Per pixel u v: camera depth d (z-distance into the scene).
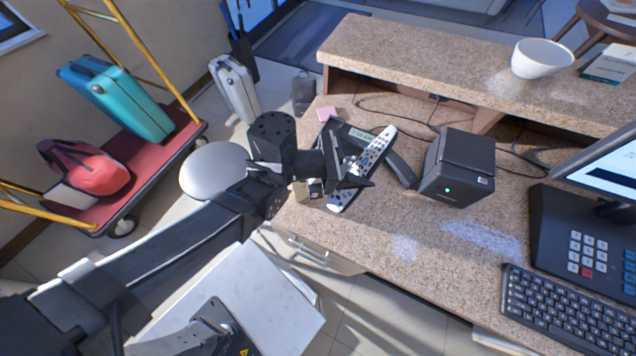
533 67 0.568
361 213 0.615
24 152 1.300
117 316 0.129
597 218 0.548
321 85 2.285
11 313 0.118
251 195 0.282
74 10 1.095
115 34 1.478
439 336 1.182
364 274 1.336
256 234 1.485
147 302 0.157
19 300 0.124
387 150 0.387
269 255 0.730
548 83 0.605
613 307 0.475
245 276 0.517
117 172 1.249
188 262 0.185
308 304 0.486
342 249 0.565
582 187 0.472
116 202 1.308
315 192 0.409
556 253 0.526
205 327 0.338
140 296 0.150
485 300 0.502
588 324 0.462
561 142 0.734
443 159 0.547
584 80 0.610
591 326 0.456
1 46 1.098
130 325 0.145
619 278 0.496
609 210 0.528
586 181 0.458
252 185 0.291
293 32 2.837
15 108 1.205
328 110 0.815
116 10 0.958
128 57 1.596
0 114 1.166
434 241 0.572
